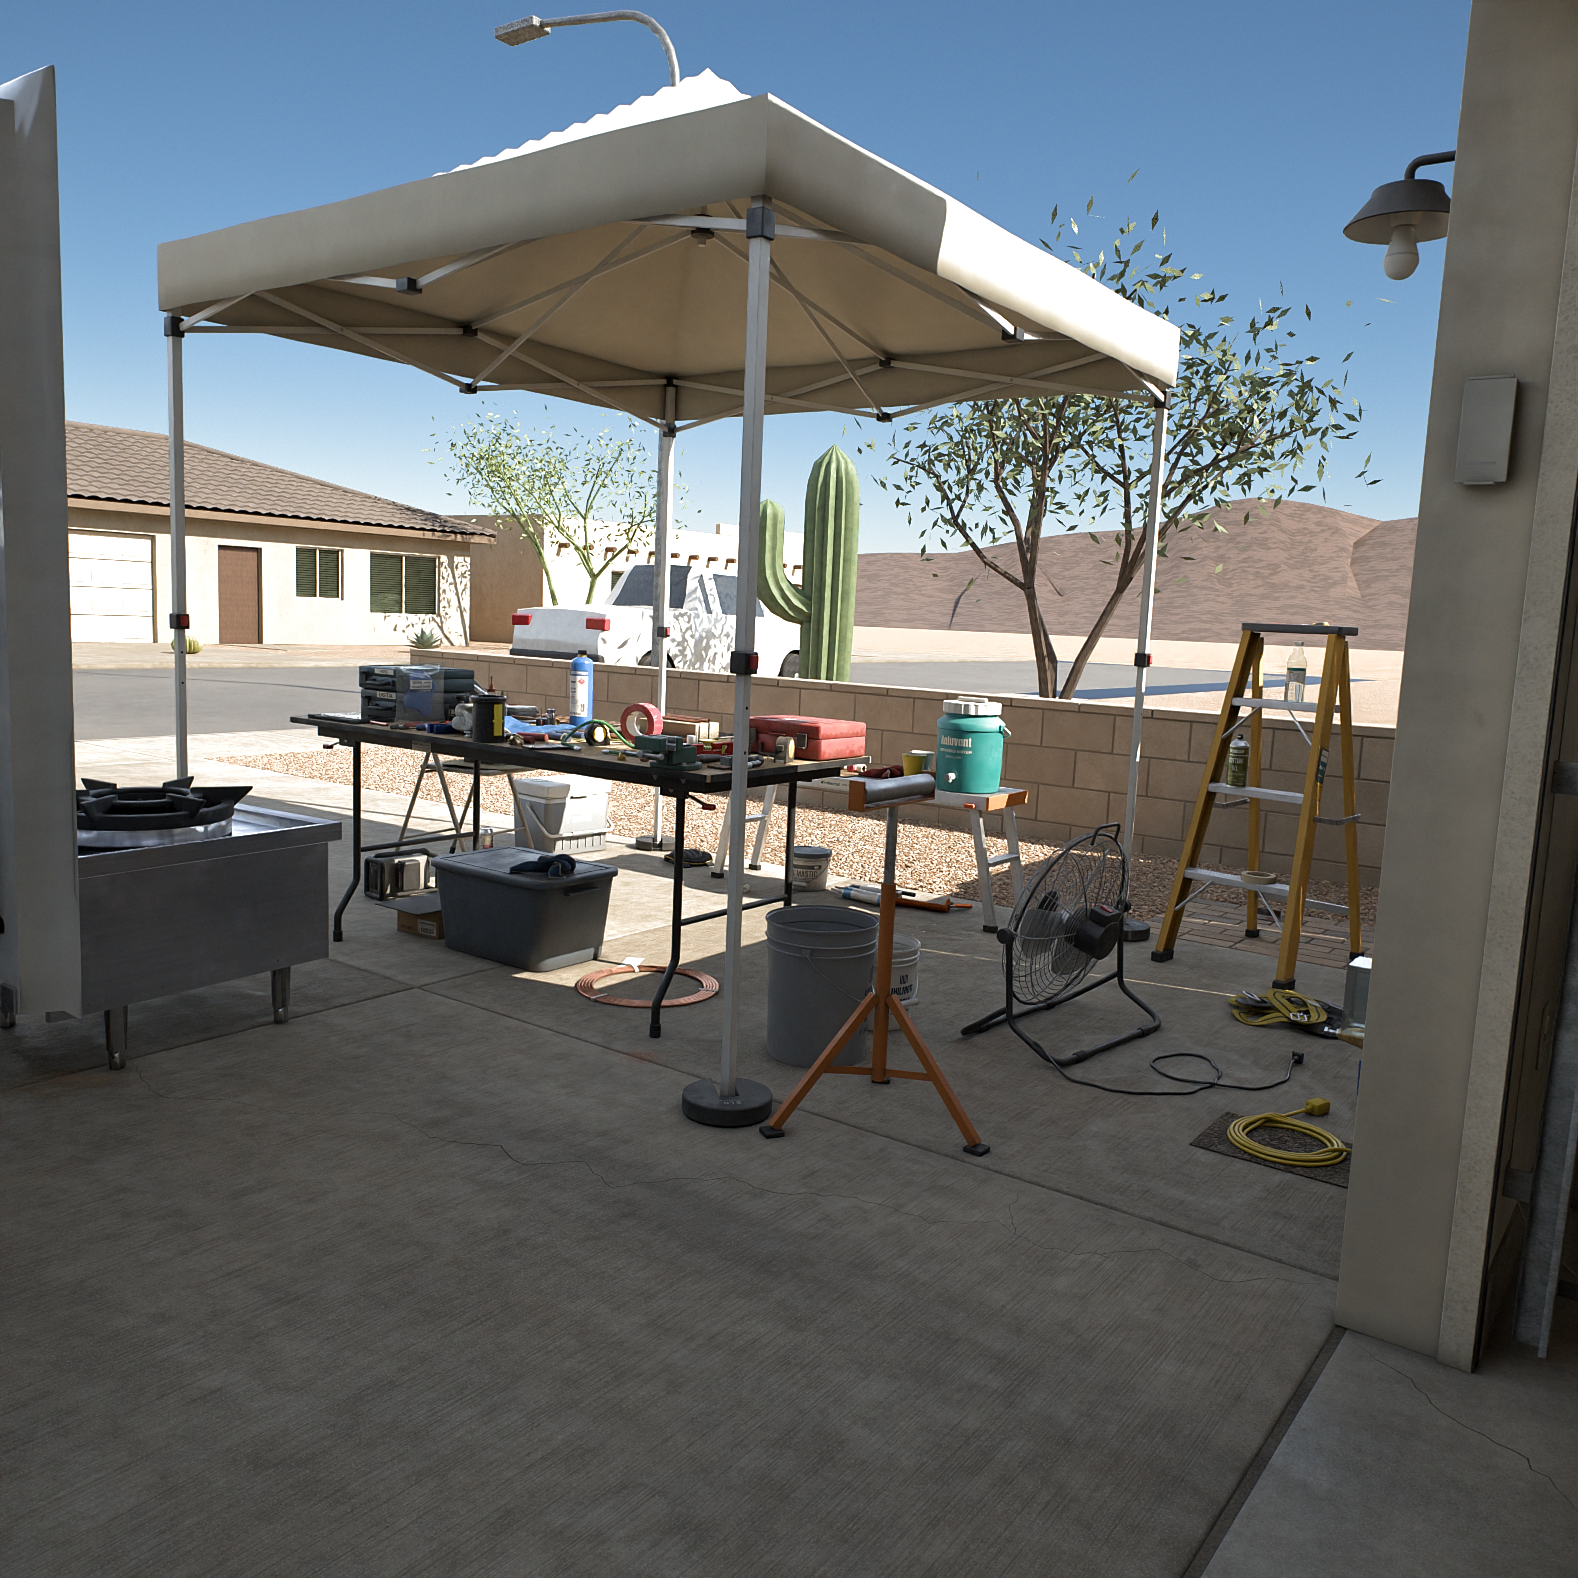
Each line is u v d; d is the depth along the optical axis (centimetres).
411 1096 302.3
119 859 301.3
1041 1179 272.2
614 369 574.5
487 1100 301.9
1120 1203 262.5
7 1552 155.2
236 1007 361.1
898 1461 179.2
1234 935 499.3
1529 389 192.2
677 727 398.1
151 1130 277.1
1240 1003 395.4
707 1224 245.8
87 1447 174.7
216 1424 180.7
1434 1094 207.7
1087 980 426.8
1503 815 197.7
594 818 609.1
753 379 278.6
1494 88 191.8
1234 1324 218.5
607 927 469.0
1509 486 194.8
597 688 896.6
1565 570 190.5
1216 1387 200.0
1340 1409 195.7
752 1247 237.7
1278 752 629.8
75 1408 182.8
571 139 411.3
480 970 408.2
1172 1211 259.9
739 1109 291.6
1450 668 201.4
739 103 273.1
